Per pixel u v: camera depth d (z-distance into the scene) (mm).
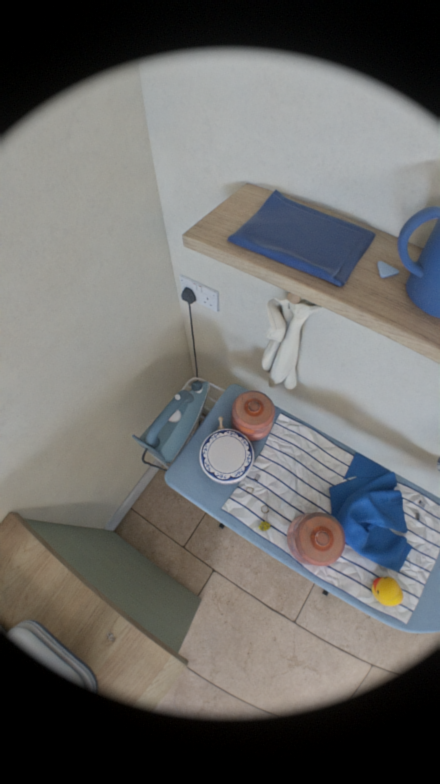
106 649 606
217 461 784
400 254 343
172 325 1067
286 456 842
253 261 430
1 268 462
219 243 450
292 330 654
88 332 727
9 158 373
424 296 372
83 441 933
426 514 760
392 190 421
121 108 481
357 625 1302
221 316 954
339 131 395
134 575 1062
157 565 1444
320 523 666
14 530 731
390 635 1268
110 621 639
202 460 789
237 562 1456
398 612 645
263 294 770
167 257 851
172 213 722
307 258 429
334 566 705
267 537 739
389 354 683
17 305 524
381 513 735
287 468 826
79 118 429
